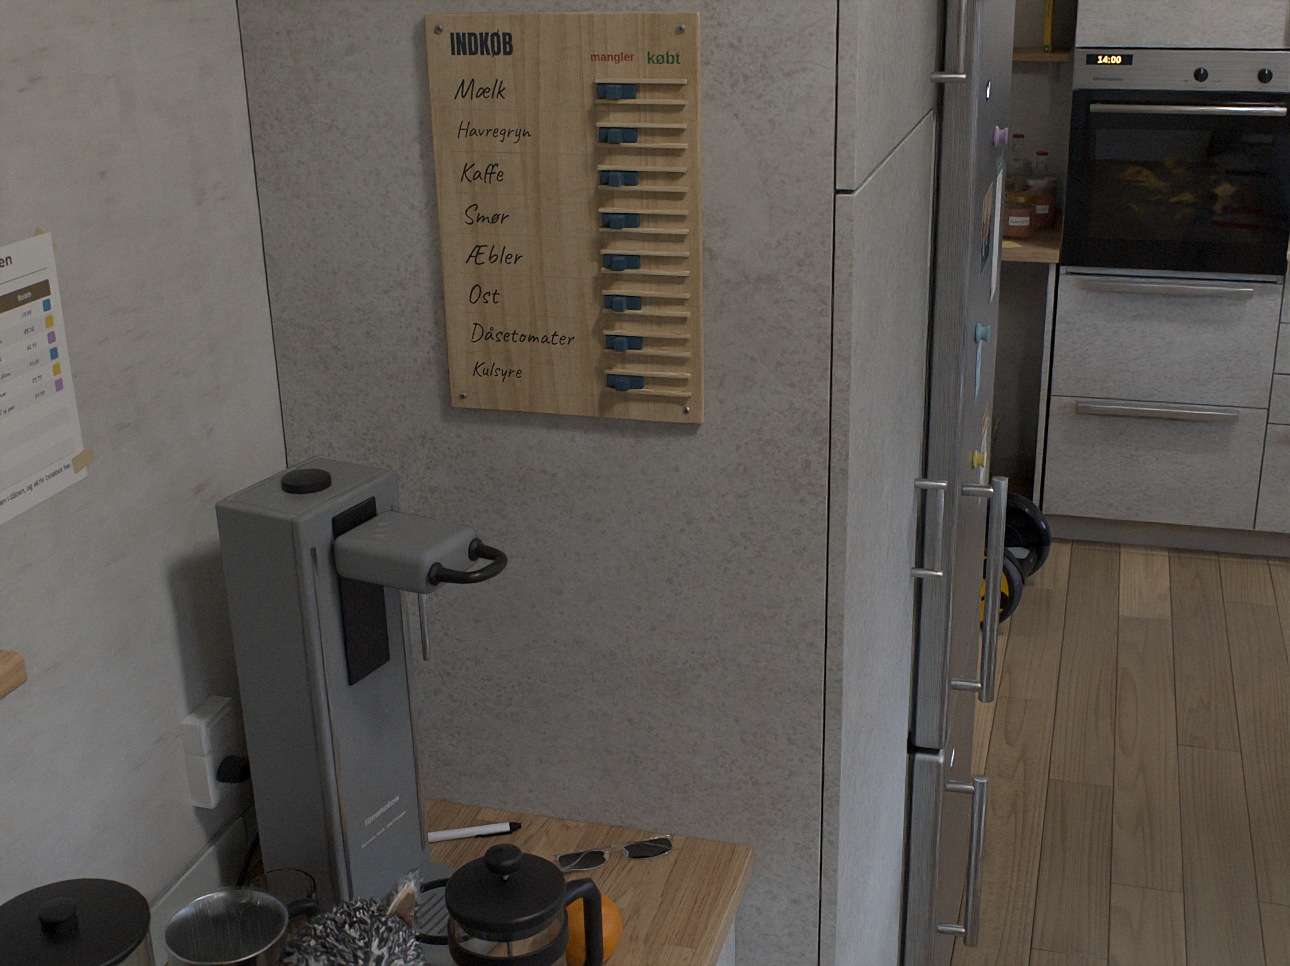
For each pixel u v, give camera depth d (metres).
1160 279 4.310
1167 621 4.174
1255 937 2.906
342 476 1.438
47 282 1.250
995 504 2.125
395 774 1.525
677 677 1.609
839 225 1.398
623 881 1.598
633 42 1.379
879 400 1.650
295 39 1.480
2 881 1.256
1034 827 3.270
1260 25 4.013
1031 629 4.149
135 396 1.381
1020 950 2.890
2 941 1.051
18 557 1.245
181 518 1.468
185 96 1.417
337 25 1.463
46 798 1.304
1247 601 4.279
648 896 1.573
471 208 1.479
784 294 1.433
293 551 1.356
